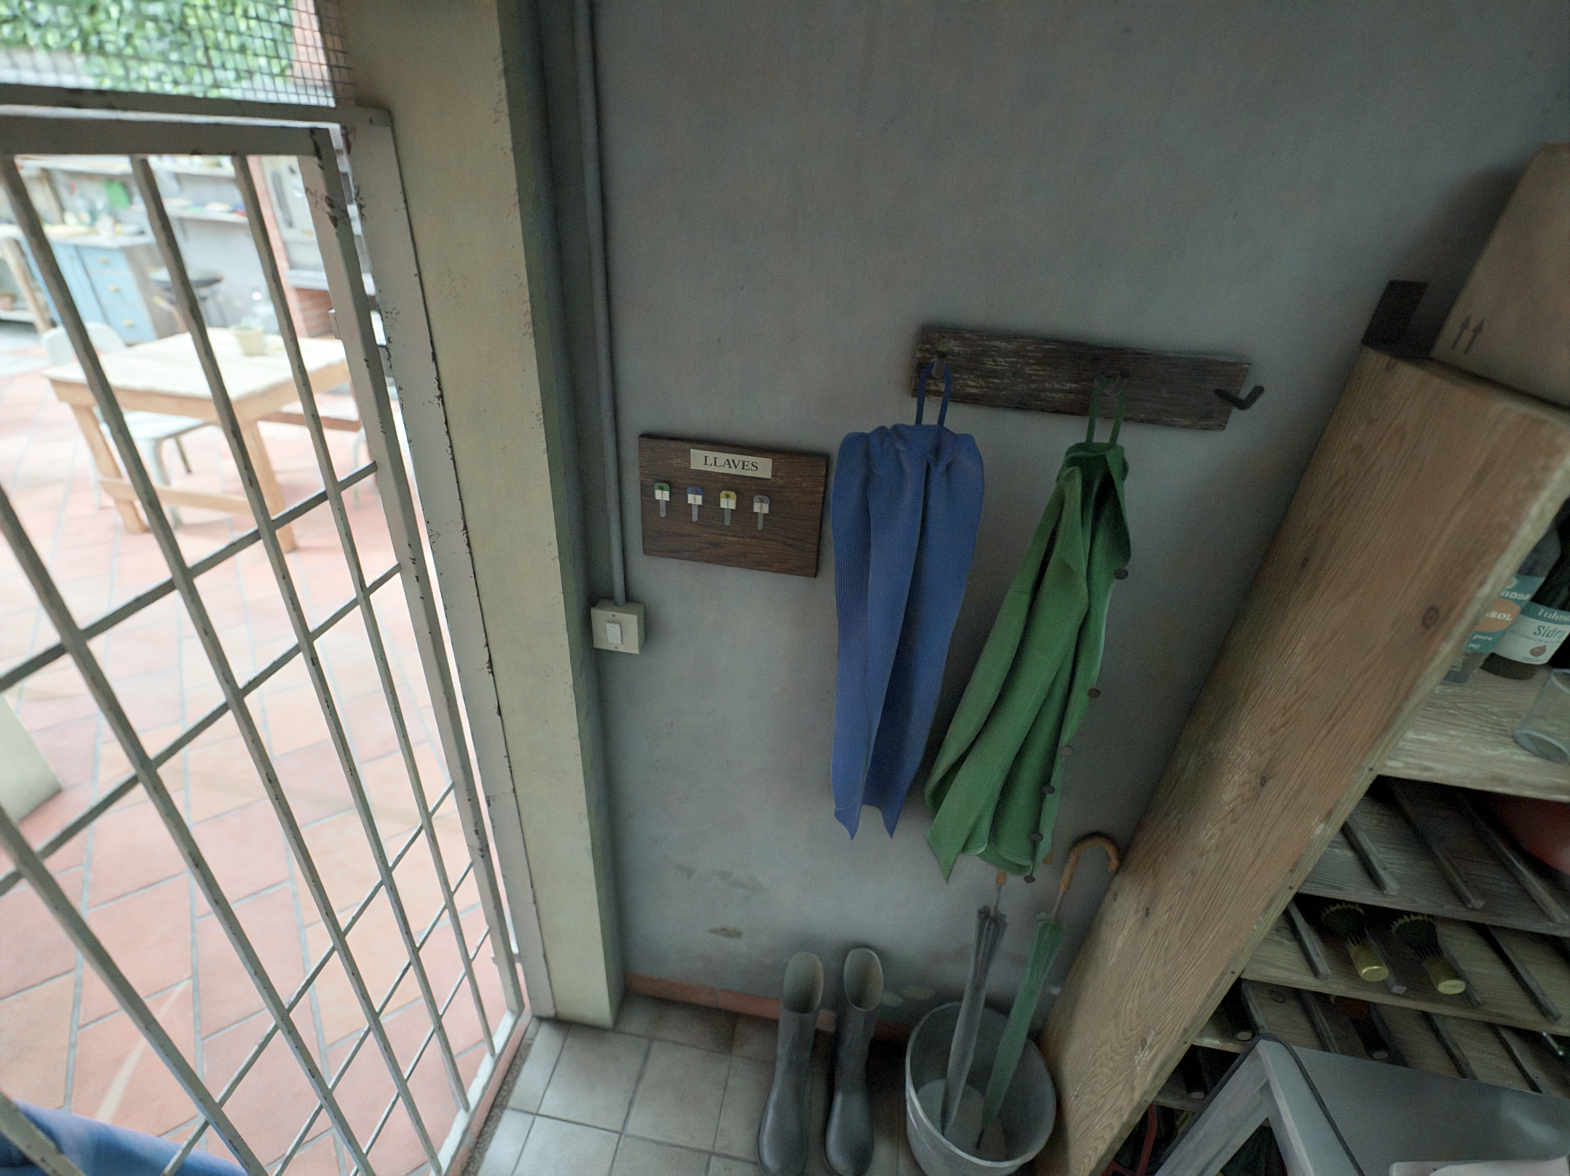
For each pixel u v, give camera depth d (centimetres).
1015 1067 149.3
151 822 216.3
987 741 104.2
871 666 103.1
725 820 145.5
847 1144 153.7
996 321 90.5
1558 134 73.4
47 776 219.3
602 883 151.1
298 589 325.0
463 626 115.9
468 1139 154.7
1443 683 88.9
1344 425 86.6
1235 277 84.1
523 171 82.6
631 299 96.0
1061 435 96.4
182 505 340.9
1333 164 77.4
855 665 106.1
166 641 288.1
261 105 64.1
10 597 305.8
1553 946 101.5
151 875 201.7
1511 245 72.3
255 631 297.3
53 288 57.3
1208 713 109.3
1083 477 88.5
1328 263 82.0
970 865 141.3
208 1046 166.3
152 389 309.2
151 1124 153.0
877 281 90.2
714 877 155.3
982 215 84.8
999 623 98.1
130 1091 157.8
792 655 121.9
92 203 592.8
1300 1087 94.6
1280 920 102.1
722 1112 161.9
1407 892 86.1
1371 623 77.7
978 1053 165.0
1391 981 94.0
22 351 585.7
